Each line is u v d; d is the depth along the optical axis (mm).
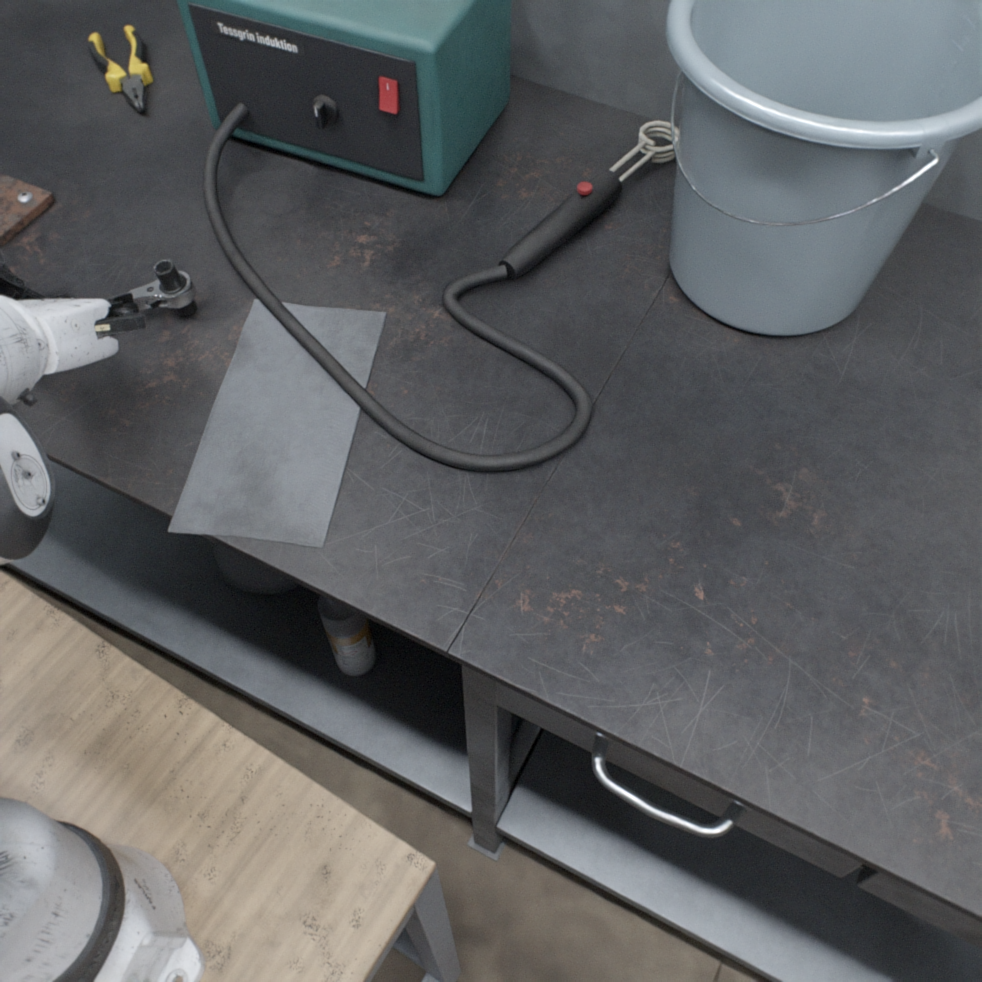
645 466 851
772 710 725
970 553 802
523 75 1173
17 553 621
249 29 953
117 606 1556
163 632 1530
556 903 1482
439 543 806
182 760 817
